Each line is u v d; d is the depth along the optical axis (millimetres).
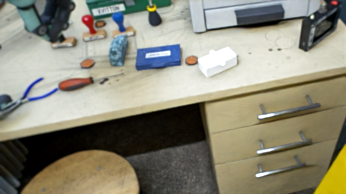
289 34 858
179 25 908
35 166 1467
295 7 863
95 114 681
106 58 815
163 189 1361
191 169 1424
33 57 829
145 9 965
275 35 857
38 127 669
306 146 1024
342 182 482
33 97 714
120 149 1515
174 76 756
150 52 798
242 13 823
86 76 769
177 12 958
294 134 958
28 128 664
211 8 831
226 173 1026
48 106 703
